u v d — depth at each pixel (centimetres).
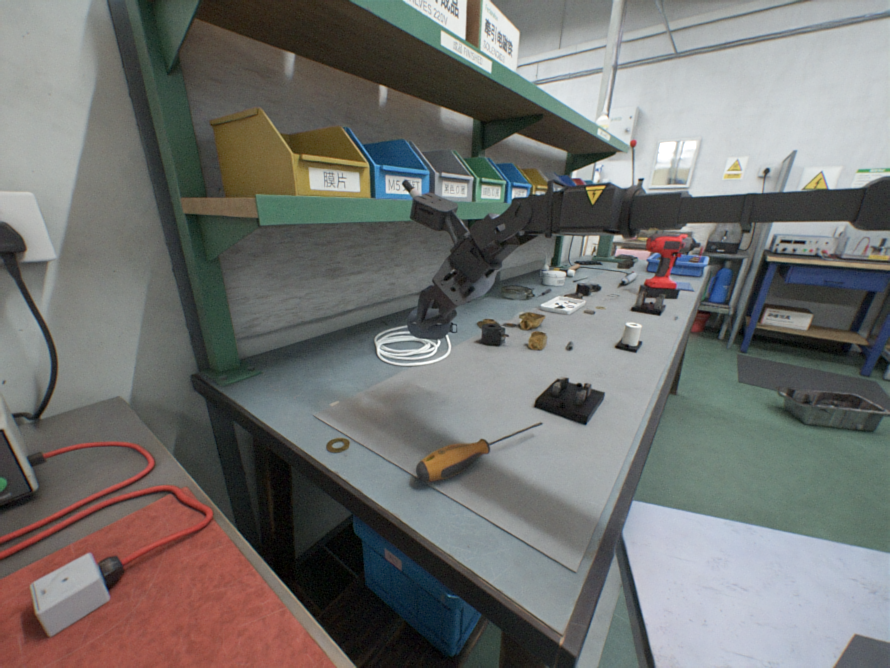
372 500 37.9
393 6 48.7
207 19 50.5
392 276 97.4
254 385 61.2
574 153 167.7
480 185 78.1
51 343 48.9
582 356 75.0
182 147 52.6
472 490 39.1
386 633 75.2
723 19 296.0
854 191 22.0
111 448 45.1
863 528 131.7
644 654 35.0
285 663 24.1
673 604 37.6
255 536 88.0
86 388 56.8
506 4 392.9
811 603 37.9
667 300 122.6
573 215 31.4
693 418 199.5
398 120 86.6
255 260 67.5
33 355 51.3
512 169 98.5
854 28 257.6
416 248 102.4
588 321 98.4
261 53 60.3
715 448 174.6
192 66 53.6
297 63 65.2
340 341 81.5
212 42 54.8
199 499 37.6
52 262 50.7
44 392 53.1
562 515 36.1
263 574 30.1
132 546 32.1
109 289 56.2
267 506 77.9
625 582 42.8
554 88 386.2
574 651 25.4
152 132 55.6
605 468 42.7
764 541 44.9
